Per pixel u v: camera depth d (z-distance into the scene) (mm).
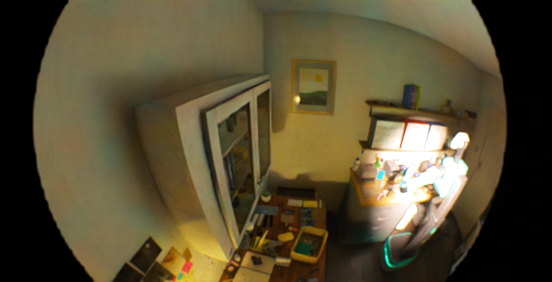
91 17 125
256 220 1240
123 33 244
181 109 301
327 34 1335
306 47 1423
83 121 177
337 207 1969
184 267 446
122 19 223
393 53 1225
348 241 1406
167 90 455
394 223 1208
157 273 293
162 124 306
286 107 1663
